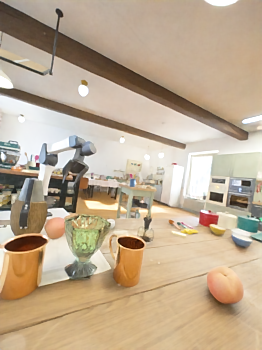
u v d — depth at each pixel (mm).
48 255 428
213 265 506
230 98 2725
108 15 1595
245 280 445
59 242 511
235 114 3264
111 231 676
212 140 5147
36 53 2297
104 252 489
